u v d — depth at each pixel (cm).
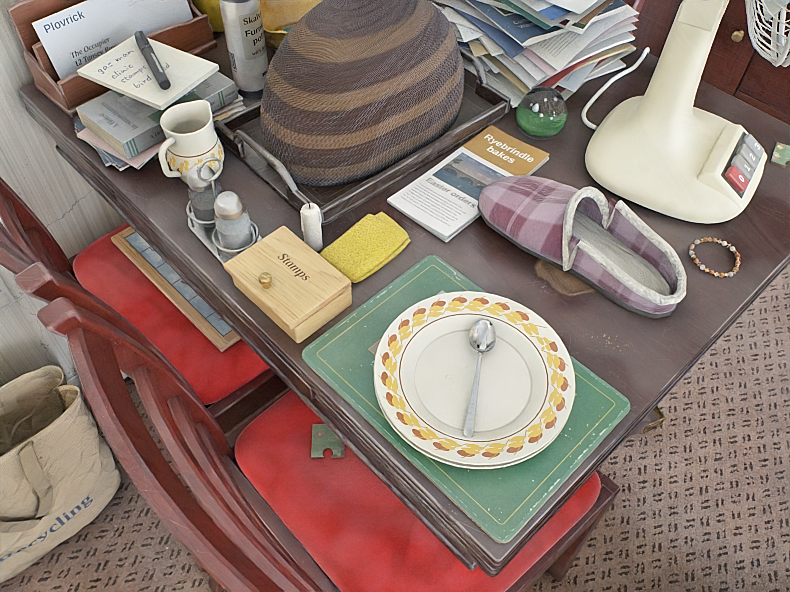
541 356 73.6
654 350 77.4
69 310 65.6
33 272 68.3
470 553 66.8
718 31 180.5
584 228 85.5
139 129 91.0
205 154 87.6
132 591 132.5
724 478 148.5
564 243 79.9
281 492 95.3
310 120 84.4
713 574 136.4
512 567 90.2
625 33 107.4
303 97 83.4
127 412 63.4
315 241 83.8
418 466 68.1
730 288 83.0
